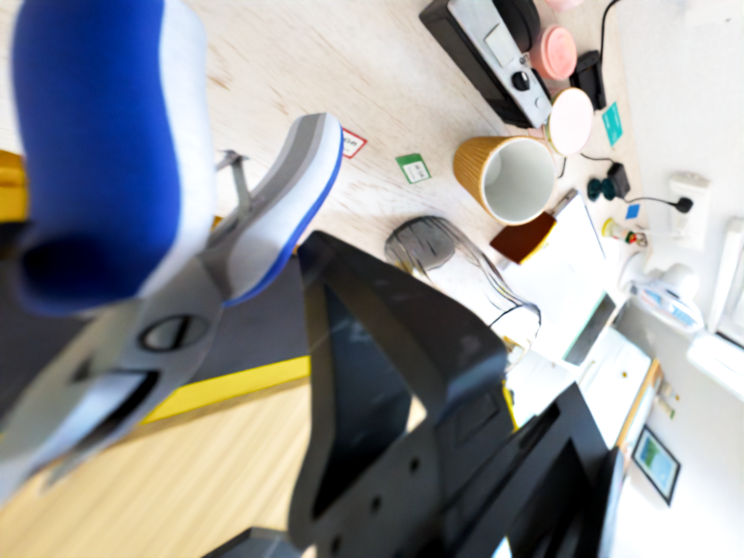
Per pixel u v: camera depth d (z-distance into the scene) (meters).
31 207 0.068
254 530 0.310
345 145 0.241
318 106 0.226
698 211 0.626
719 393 1.519
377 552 0.058
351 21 0.226
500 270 0.414
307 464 0.072
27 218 0.068
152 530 0.265
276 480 0.308
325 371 0.076
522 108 0.276
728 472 1.354
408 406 0.084
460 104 0.299
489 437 0.064
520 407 2.051
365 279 0.075
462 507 0.055
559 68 0.343
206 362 0.603
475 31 0.221
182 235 0.072
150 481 0.251
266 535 0.317
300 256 0.088
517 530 0.085
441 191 0.314
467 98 0.302
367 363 0.080
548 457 0.072
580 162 0.495
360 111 0.242
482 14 0.221
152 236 0.070
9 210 0.511
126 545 0.260
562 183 0.475
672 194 0.640
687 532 1.299
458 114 0.300
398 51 0.249
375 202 0.271
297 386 0.287
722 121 0.463
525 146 0.292
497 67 0.242
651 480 1.343
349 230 0.264
